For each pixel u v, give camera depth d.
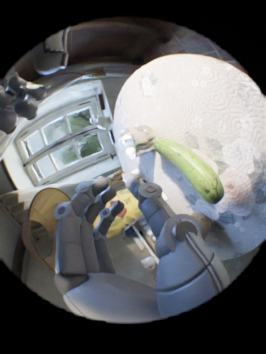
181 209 0.214
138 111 0.213
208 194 0.084
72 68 0.378
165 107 0.135
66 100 0.646
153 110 0.166
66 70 0.361
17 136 0.513
